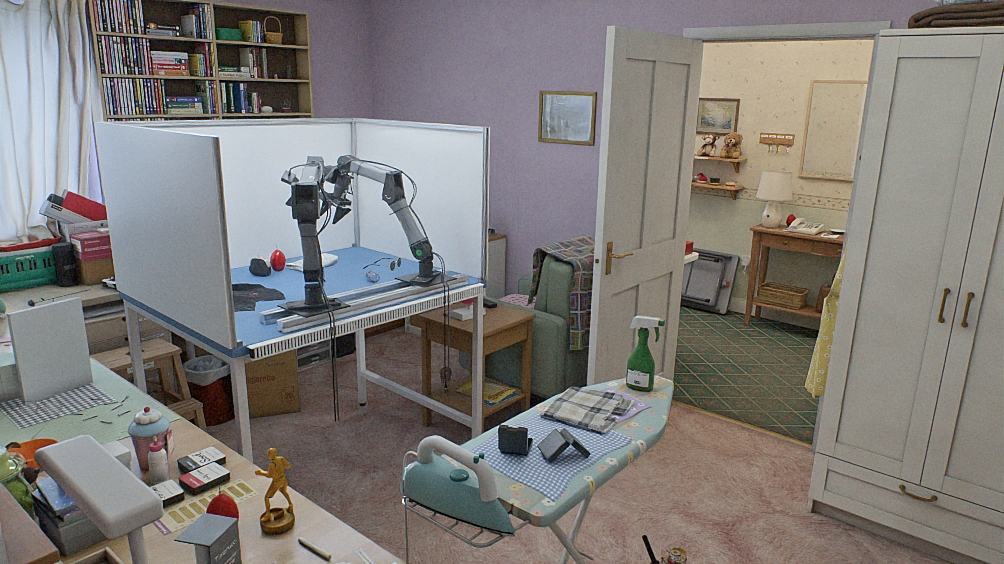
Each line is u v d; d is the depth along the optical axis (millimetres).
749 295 5272
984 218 2332
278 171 3221
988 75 2251
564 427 1792
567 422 1804
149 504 883
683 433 3618
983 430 2459
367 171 2833
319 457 3295
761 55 5179
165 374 3417
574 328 3571
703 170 5645
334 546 1504
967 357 2442
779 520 2891
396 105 4933
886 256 2557
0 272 3266
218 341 2226
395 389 3586
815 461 2868
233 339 2189
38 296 3243
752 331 5219
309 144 3317
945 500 2576
